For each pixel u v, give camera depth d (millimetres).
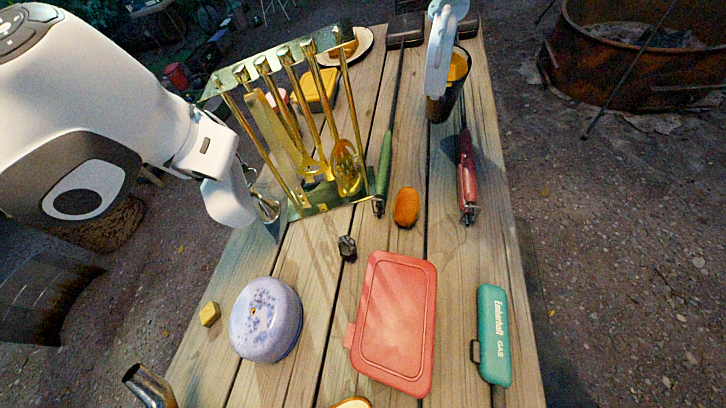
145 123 237
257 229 529
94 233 1631
